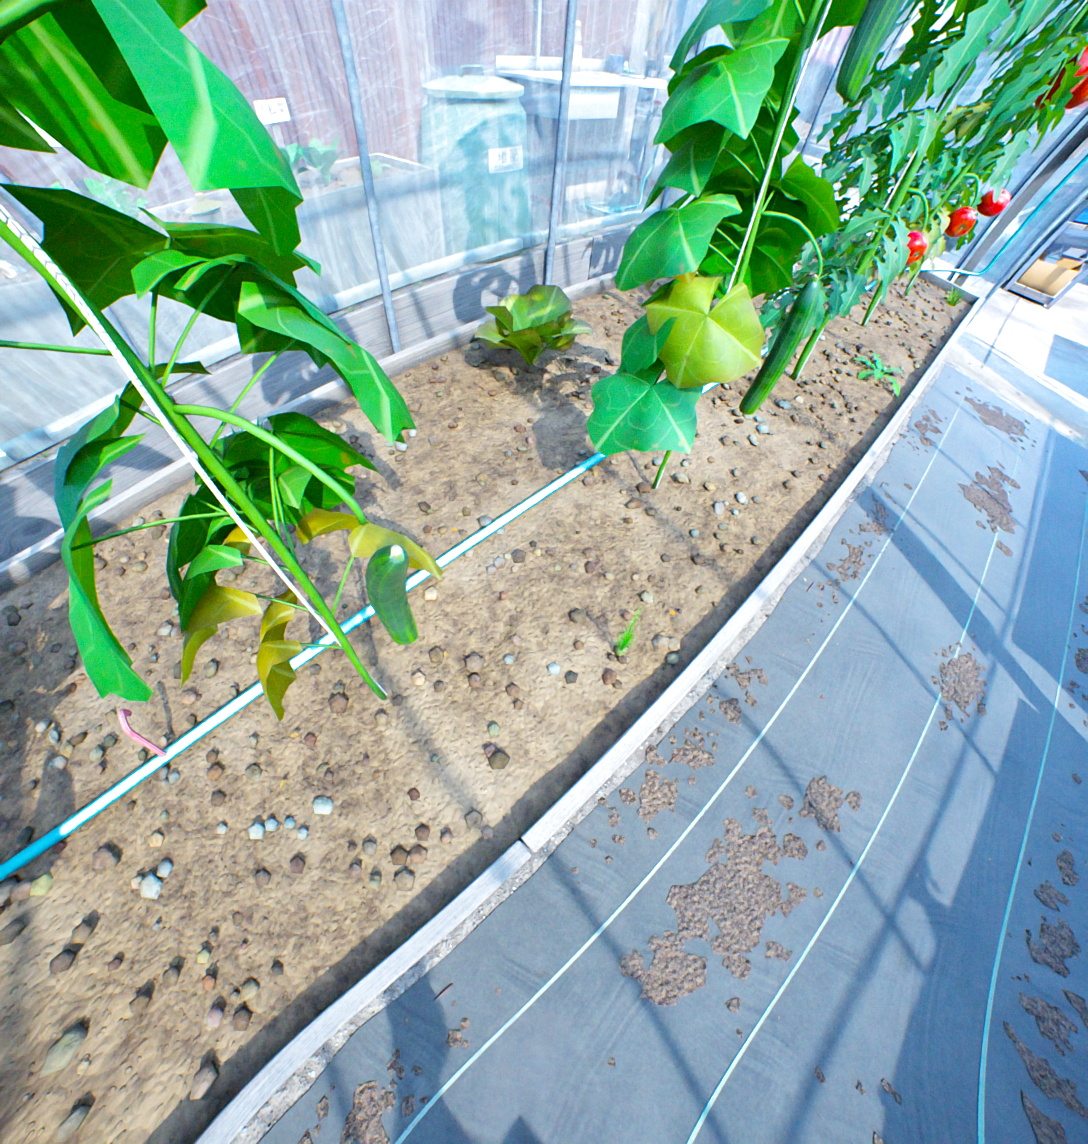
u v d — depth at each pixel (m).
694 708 0.926
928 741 0.896
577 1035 0.603
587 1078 0.570
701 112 0.303
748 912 0.712
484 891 0.416
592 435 0.584
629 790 0.830
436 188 1.629
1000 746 0.889
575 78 1.953
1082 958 0.675
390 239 1.661
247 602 0.301
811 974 0.654
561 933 0.691
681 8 4.865
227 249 0.216
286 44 1.311
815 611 1.073
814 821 0.804
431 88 1.486
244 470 0.273
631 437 0.544
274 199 0.155
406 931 0.419
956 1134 0.557
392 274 1.778
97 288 0.200
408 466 0.770
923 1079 0.580
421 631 0.609
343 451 0.342
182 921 0.395
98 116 0.162
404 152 1.854
